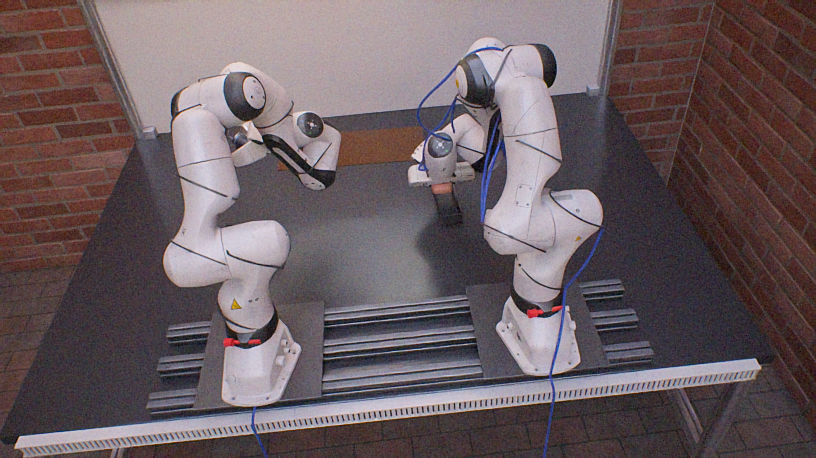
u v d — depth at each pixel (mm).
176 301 1714
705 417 2120
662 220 1842
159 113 2340
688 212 2768
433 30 2214
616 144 2152
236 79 1252
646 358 1458
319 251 1832
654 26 2411
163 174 2184
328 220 1937
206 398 1414
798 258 2046
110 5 2061
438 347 1522
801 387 2104
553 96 2424
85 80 2320
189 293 1734
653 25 2406
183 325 1593
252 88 1268
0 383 2411
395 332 1585
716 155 2484
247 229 1257
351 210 1968
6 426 1443
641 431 2096
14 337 2587
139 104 2309
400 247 1824
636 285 1655
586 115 2305
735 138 2336
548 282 1347
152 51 2178
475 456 2066
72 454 2160
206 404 1402
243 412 1435
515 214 1238
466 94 1282
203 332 1571
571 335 1474
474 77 1248
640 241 1781
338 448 2118
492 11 2185
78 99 2368
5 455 2172
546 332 1393
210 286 1750
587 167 2062
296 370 1458
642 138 2762
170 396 1432
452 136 1616
